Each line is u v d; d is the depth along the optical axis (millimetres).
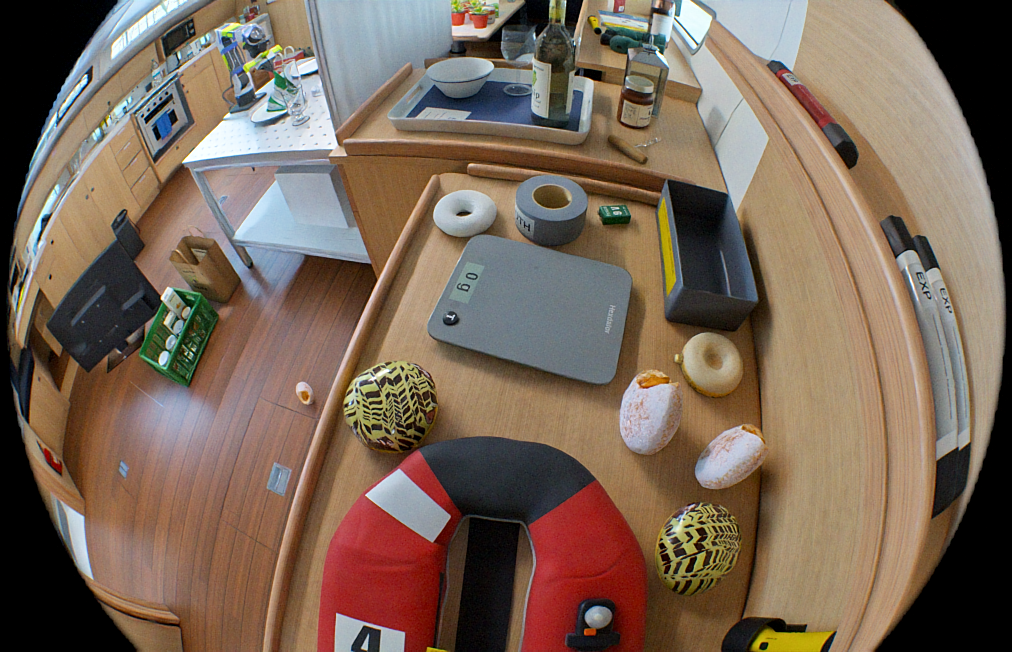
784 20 416
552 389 436
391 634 237
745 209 539
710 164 687
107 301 1174
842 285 144
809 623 158
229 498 1108
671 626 280
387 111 786
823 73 265
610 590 264
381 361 454
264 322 1544
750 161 569
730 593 292
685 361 428
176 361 1262
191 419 1268
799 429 316
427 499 325
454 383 440
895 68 121
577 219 522
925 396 71
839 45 208
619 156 680
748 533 330
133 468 1078
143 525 931
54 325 874
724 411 415
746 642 184
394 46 1048
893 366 96
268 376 1403
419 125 710
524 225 542
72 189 1114
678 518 318
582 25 941
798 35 387
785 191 406
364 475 379
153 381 1346
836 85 245
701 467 342
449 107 772
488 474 342
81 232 1362
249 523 1067
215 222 1943
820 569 192
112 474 1020
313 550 327
